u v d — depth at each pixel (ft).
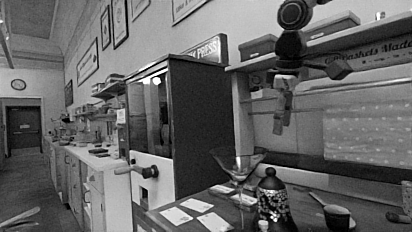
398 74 2.031
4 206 9.948
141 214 3.407
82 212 6.470
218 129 3.039
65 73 21.472
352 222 1.567
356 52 2.015
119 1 7.955
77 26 15.174
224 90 3.163
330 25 1.894
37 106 29.066
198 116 2.797
